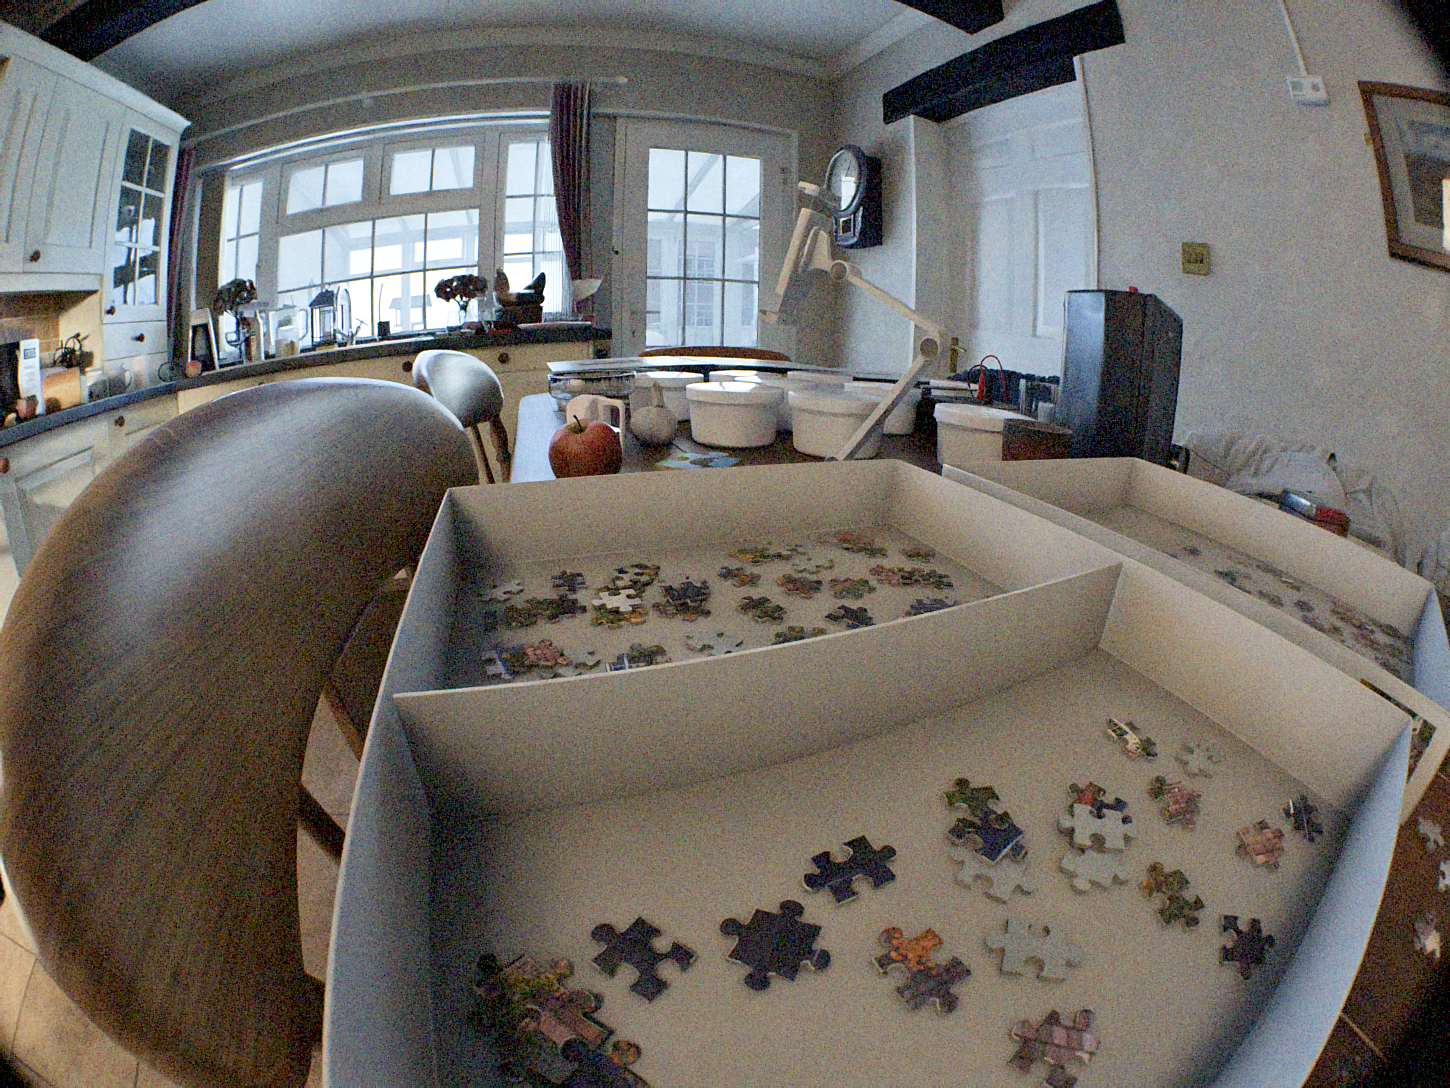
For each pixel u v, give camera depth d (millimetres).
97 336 1092
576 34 1895
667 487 337
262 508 175
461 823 138
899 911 112
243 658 133
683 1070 74
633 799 154
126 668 71
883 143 2072
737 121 2277
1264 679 134
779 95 2282
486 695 131
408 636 159
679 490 340
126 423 1134
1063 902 103
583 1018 83
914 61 1708
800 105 2326
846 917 112
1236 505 346
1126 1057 53
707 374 1007
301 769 150
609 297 2518
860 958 100
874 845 135
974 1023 77
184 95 1262
